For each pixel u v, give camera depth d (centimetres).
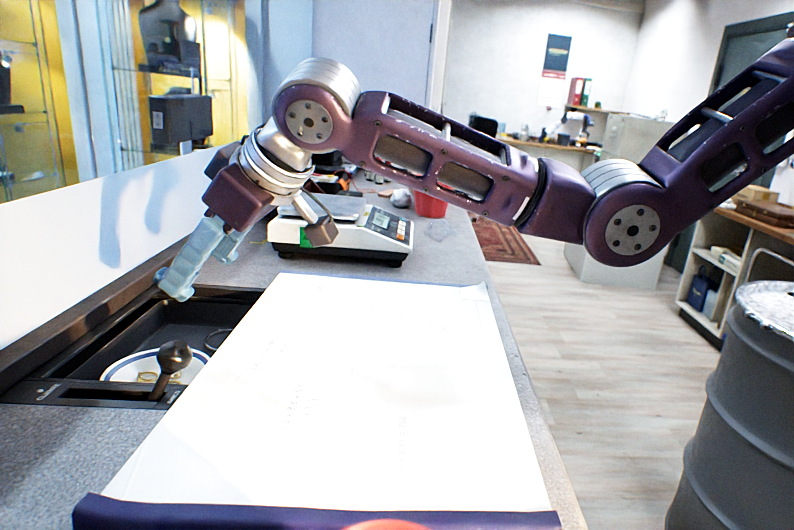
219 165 45.9
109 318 59.1
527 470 42.5
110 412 43.6
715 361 291.5
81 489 35.6
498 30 564.8
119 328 69.3
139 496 34.9
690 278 344.7
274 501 36.0
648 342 305.4
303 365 53.6
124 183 64.2
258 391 48.2
